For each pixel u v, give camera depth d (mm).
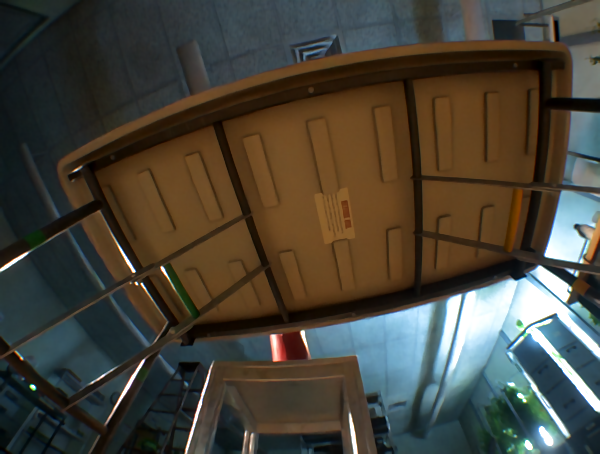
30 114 2191
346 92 388
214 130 379
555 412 1586
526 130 401
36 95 2094
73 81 2087
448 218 486
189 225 501
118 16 1825
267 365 540
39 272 3372
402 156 437
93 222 484
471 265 556
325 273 557
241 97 388
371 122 411
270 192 460
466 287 530
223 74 2200
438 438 6067
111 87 2172
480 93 376
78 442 2886
